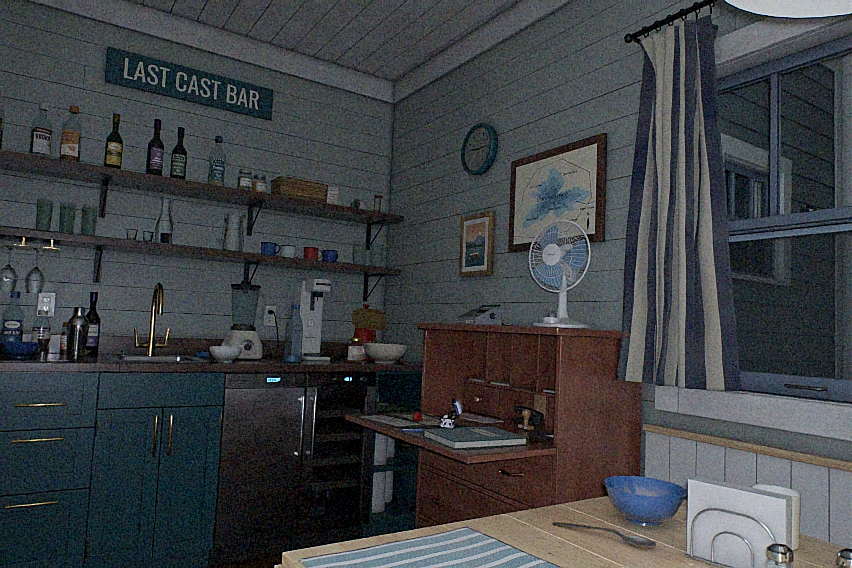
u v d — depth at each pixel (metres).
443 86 3.431
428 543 0.992
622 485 1.257
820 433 1.638
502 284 2.854
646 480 1.260
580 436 1.945
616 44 2.376
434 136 3.471
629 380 2.059
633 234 2.109
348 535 3.037
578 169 2.471
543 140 2.691
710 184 1.882
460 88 3.283
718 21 2.011
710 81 1.908
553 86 2.662
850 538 1.538
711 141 1.889
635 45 2.296
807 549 1.057
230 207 3.313
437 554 0.944
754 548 0.926
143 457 2.475
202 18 3.188
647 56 2.056
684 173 1.910
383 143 3.863
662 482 1.242
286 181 3.250
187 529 2.560
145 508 2.465
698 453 1.904
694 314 1.932
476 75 3.165
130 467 2.447
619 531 1.107
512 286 2.792
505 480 2.080
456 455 1.739
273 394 2.779
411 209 3.628
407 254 3.627
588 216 2.406
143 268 3.057
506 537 1.047
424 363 2.572
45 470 2.286
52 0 2.857
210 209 3.250
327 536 2.974
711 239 1.872
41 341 2.362
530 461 1.984
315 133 3.604
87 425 2.361
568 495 1.906
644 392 2.144
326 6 3.013
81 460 2.346
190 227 3.189
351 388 3.000
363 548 0.956
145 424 2.483
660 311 1.931
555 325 2.086
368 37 3.313
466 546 0.986
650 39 2.076
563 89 2.608
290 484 2.810
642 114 2.131
